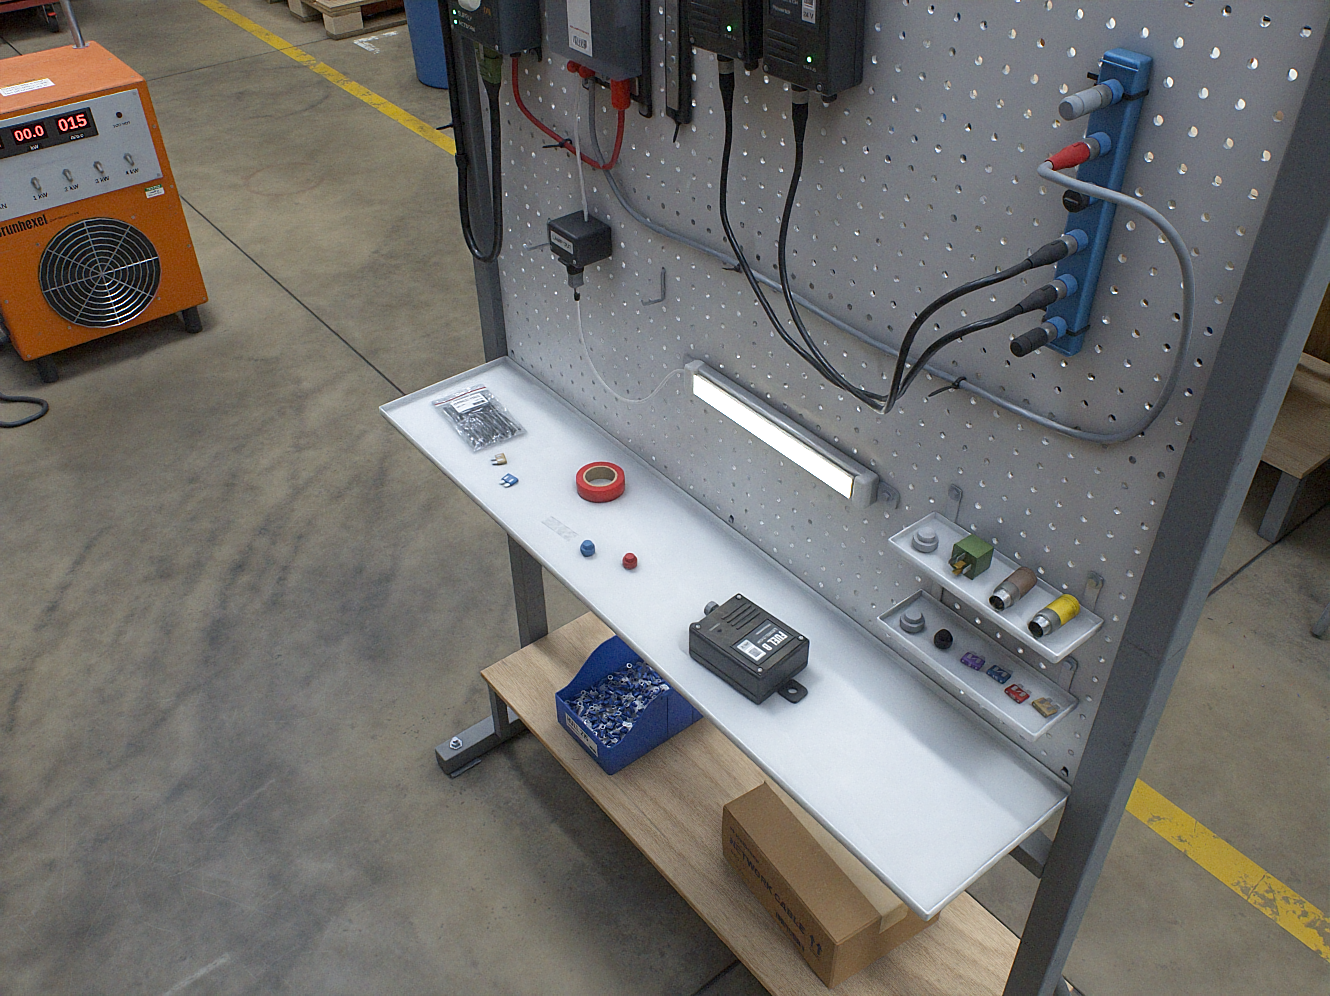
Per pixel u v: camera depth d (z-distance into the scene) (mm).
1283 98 719
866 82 977
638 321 1410
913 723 1205
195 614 2478
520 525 1453
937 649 1133
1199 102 761
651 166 1262
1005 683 1099
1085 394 929
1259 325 774
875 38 951
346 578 2559
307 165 4250
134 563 2604
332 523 2702
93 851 2032
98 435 2978
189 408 3067
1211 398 823
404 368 3204
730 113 1099
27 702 2295
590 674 1959
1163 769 2142
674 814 1821
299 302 3495
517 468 1542
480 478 1526
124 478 2841
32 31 5450
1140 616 955
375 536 2666
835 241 1084
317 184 4124
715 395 1301
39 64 2993
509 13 1282
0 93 2837
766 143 1104
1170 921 1908
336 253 3724
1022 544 1051
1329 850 2007
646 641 1298
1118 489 941
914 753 1175
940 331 1025
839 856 1621
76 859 2020
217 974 1855
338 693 2304
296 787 2132
